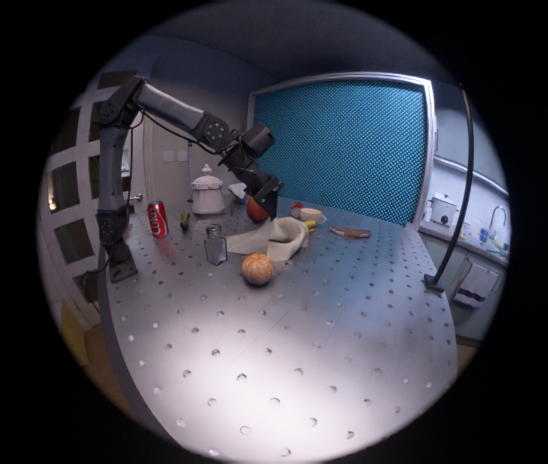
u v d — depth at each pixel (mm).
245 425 86
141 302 223
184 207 833
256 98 1068
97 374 319
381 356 159
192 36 557
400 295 275
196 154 1182
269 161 1190
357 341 192
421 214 640
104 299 198
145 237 462
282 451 56
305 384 139
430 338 163
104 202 231
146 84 175
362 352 173
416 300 253
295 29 593
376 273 356
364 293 292
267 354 189
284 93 923
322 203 1034
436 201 848
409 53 420
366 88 615
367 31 408
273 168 1188
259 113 1102
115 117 168
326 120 837
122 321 172
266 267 293
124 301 211
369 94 622
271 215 439
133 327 171
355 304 265
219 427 78
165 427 53
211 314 234
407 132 583
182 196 1206
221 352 175
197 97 973
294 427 85
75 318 499
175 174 1099
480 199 637
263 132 311
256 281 293
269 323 229
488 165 379
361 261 409
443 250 686
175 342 173
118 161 236
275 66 1214
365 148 762
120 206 269
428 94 382
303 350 186
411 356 142
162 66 615
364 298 279
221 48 829
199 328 205
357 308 256
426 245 744
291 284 320
